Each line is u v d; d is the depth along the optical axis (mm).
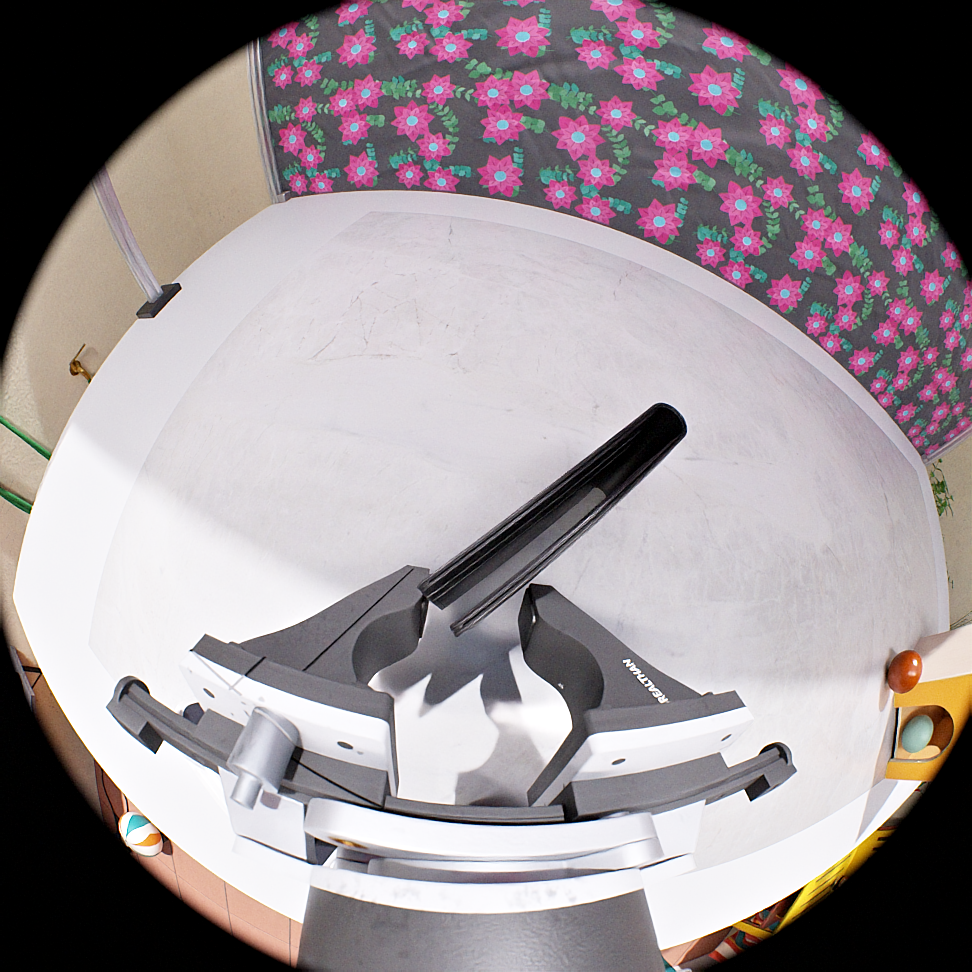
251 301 229
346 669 61
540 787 60
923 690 97
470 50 134
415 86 187
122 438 159
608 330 244
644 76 131
